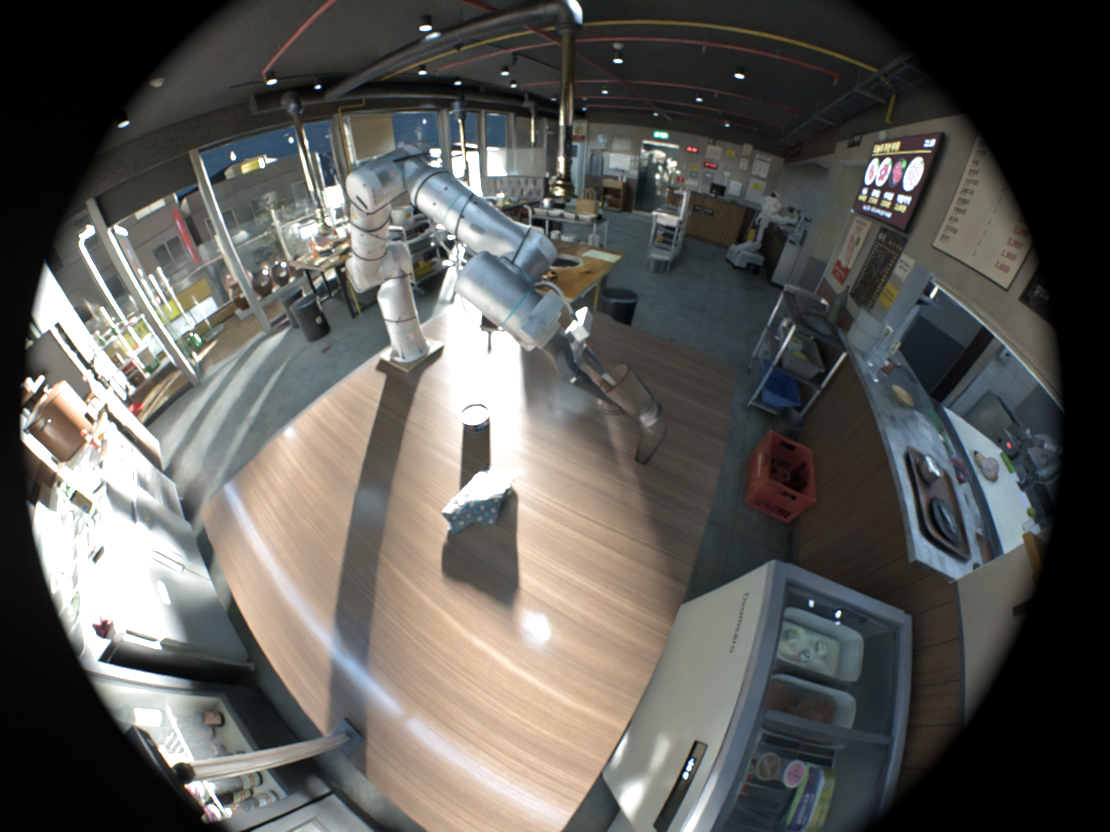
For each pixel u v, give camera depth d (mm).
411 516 700
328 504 702
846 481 1160
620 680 468
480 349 1162
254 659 934
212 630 773
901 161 773
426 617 544
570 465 814
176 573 810
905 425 782
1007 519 498
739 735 374
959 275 528
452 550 649
